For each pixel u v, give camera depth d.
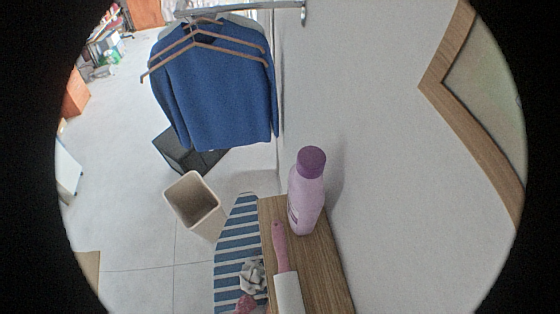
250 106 0.987
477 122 0.116
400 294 0.245
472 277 0.139
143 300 1.408
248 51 0.764
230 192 1.984
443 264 0.172
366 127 0.282
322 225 0.522
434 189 0.177
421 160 0.189
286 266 0.432
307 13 0.448
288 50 0.719
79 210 1.774
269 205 0.548
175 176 2.061
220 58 0.760
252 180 2.068
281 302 0.385
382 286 0.291
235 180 2.061
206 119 0.989
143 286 1.468
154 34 4.012
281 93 1.047
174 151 1.721
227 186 2.020
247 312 0.622
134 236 1.690
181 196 1.587
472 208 0.139
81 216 1.741
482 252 0.131
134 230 1.721
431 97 0.145
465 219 0.146
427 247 0.192
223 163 2.173
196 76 0.799
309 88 0.531
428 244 0.191
